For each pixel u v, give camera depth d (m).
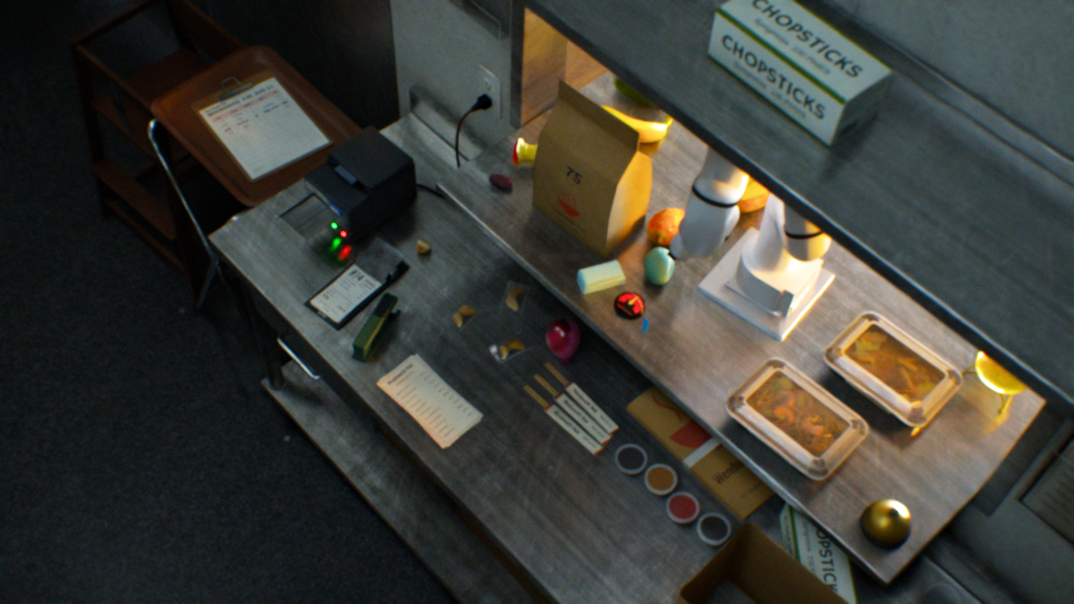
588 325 2.337
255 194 2.845
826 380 2.254
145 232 3.666
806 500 2.110
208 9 3.662
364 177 2.613
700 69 1.683
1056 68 1.509
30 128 4.020
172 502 3.255
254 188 2.856
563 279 2.373
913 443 2.181
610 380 2.497
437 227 2.717
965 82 1.630
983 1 1.536
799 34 1.604
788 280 2.272
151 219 3.481
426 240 2.695
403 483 3.038
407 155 2.652
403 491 3.026
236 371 3.497
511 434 2.418
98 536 3.193
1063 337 1.437
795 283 2.268
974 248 1.512
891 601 2.236
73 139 3.996
